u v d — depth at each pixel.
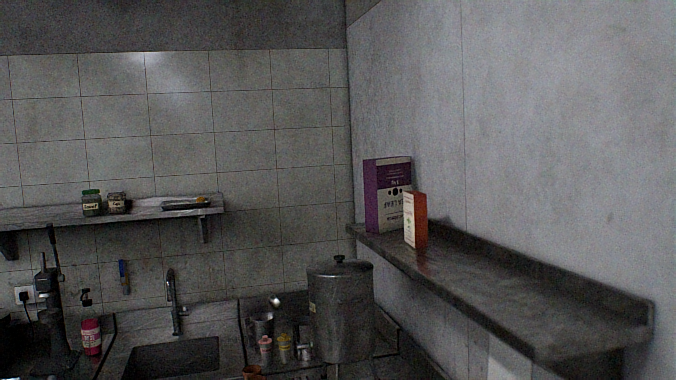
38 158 2.380
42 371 2.074
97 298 2.506
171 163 2.526
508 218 1.307
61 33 2.350
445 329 1.736
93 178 2.447
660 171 0.841
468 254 1.428
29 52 2.326
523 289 1.103
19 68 2.322
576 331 0.865
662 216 0.844
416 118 1.844
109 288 2.515
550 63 1.097
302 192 2.697
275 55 2.594
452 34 1.525
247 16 2.542
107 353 2.308
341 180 2.741
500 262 1.327
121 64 2.426
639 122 0.876
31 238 2.407
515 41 1.216
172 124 2.509
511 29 1.228
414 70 1.828
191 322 2.597
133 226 2.513
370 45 2.291
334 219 2.753
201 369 2.420
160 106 2.487
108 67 2.414
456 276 1.228
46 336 2.437
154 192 2.521
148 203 2.506
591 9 0.964
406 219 1.600
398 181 1.819
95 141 2.433
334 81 2.679
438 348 1.805
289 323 2.544
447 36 1.558
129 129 2.464
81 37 2.372
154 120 2.487
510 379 1.344
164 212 2.302
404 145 1.980
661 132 0.833
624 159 0.916
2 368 2.147
